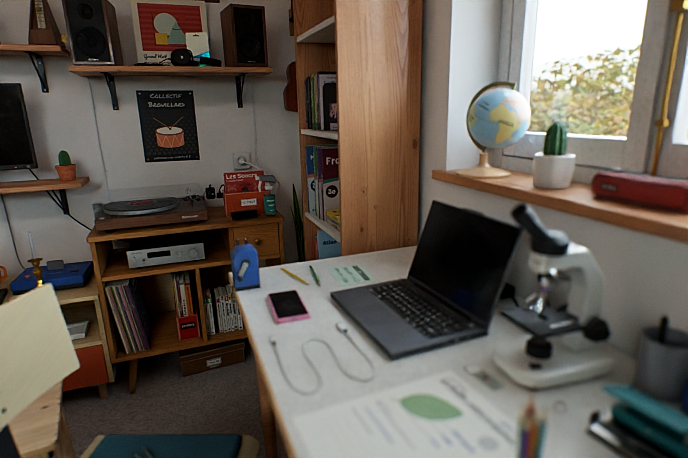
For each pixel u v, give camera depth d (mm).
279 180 2383
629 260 834
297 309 1030
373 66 1343
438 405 703
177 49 1854
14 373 907
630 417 625
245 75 2133
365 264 1346
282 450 1618
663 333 688
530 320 764
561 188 1030
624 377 767
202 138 2194
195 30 2036
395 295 1084
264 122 2281
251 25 1920
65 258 2106
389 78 1370
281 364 824
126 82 2020
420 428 654
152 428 1746
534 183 1067
